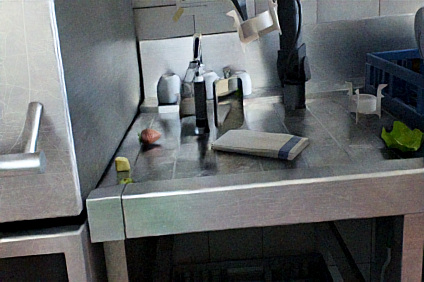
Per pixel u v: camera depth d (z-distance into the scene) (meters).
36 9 0.614
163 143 1.002
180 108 1.138
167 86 1.264
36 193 0.680
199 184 0.725
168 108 1.257
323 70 1.360
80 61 0.740
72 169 0.673
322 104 1.191
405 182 0.710
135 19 1.347
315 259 1.342
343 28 1.330
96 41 0.853
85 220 0.721
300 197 0.714
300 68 1.121
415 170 0.708
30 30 0.621
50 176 0.674
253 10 1.345
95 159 0.795
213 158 0.886
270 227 1.522
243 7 0.858
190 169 0.842
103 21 0.920
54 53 0.630
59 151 0.664
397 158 0.806
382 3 1.346
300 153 0.868
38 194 0.680
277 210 0.720
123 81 1.088
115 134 0.965
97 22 0.870
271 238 1.532
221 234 1.526
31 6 0.613
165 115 1.230
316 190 0.712
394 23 1.329
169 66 1.351
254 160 0.856
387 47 1.346
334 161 0.818
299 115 1.114
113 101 0.965
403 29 1.334
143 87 1.366
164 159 0.905
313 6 1.345
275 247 1.540
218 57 1.346
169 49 1.338
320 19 1.355
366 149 0.860
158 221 0.722
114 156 0.950
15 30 0.621
